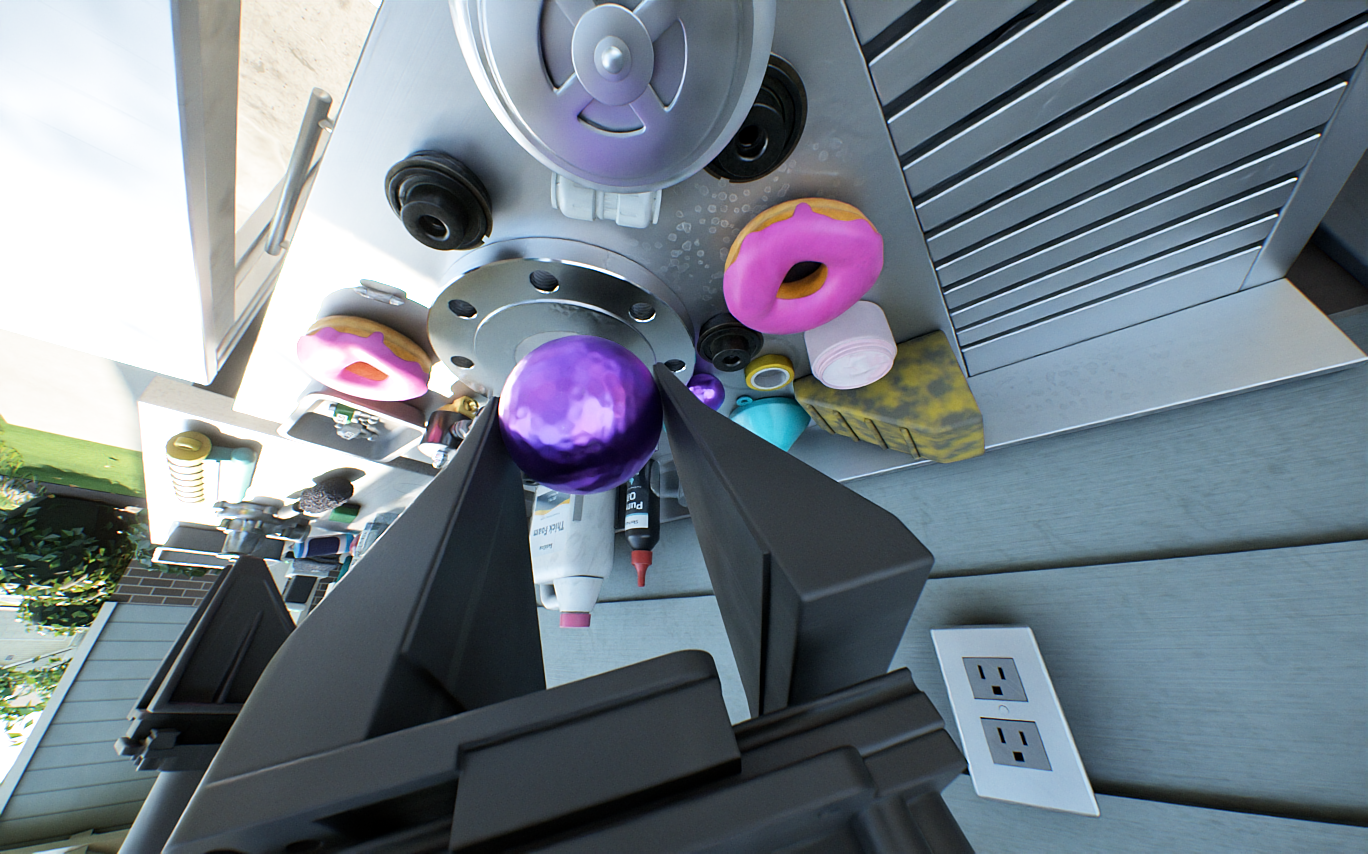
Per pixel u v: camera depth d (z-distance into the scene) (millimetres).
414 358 343
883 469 436
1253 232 260
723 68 90
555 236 263
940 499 408
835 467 472
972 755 289
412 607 56
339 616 56
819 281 270
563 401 86
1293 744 235
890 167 225
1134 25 171
